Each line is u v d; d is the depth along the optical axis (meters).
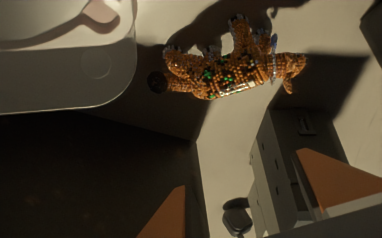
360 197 0.125
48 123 0.306
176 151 0.345
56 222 0.265
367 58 0.316
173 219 0.146
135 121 0.338
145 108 0.329
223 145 0.368
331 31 0.296
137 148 0.329
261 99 0.335
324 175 0.140
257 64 0.256
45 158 0.288
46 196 0.272
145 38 0.285
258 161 0.356
